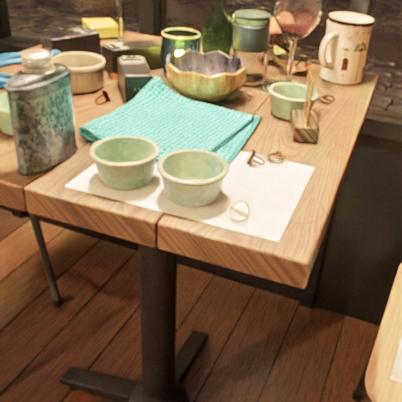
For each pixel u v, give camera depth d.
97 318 1.421
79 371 1.223
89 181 0.571
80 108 0.743
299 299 1.540
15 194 0.559
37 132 0.557
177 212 0.532
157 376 1.069
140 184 0.562
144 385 1.098
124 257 1.656
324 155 0.674
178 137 0.658
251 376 1.295
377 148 1.251
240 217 0.533
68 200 0.538
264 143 0.691
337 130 0.748
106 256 1.653
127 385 1.178
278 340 1.405
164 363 1.056
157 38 1.092
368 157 1.269
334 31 0.888
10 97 0.529
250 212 0.543
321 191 0.593
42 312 1.424
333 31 0.888
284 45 0.971
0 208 1.834
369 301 1.455
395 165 1.254
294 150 0.680
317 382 1.295
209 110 0.742
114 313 1.442
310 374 1.315
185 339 1.382
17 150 0.558
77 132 0.675
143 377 1.092
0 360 1.277
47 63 0.544
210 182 0.521
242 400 1.233
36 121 0.551
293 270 0.486
